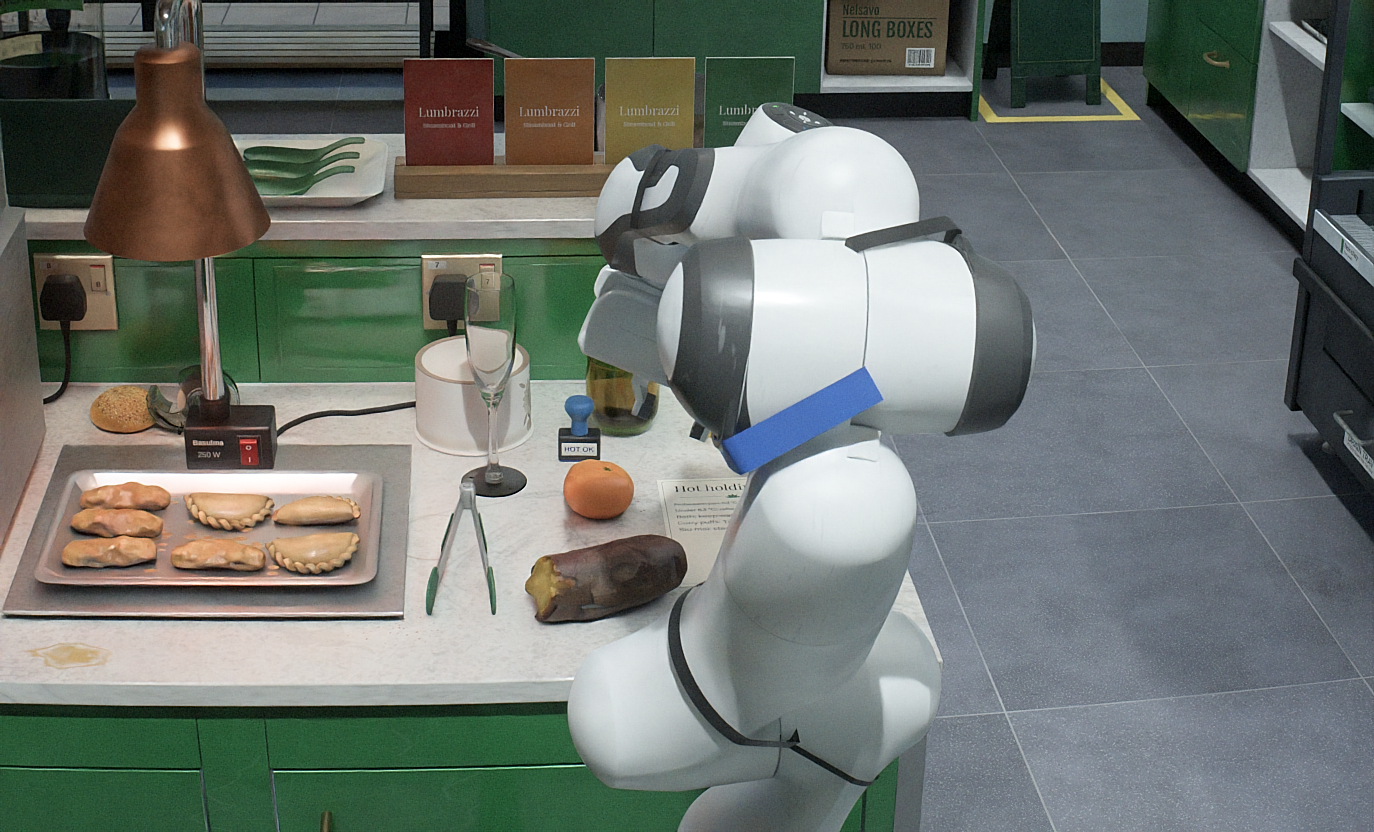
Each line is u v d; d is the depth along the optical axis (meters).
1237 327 4.511
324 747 1.702
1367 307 3.593
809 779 1.316
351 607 1.772
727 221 1.327
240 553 1.801
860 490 1.126
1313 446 3.955
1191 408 4.109
